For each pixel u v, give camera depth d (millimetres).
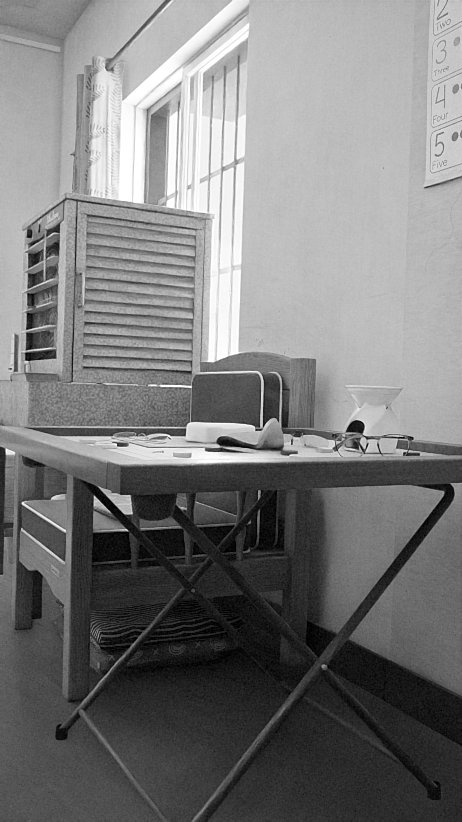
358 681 1876
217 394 2226
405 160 1771
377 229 1858
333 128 2027
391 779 1430
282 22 2264
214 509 2153
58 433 1615
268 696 1804
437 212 1675
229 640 2050
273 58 2308
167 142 3444
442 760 1510
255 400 2043
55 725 1611
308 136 2132
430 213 1695
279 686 1867
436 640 1657
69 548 1733
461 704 1572
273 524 2055
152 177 3540
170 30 3018
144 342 2465
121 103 3379
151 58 3193
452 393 1627
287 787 1390
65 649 1751
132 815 1281
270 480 1006
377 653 1833
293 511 1995
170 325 2500
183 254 2508
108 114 3346
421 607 1701
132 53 3397
